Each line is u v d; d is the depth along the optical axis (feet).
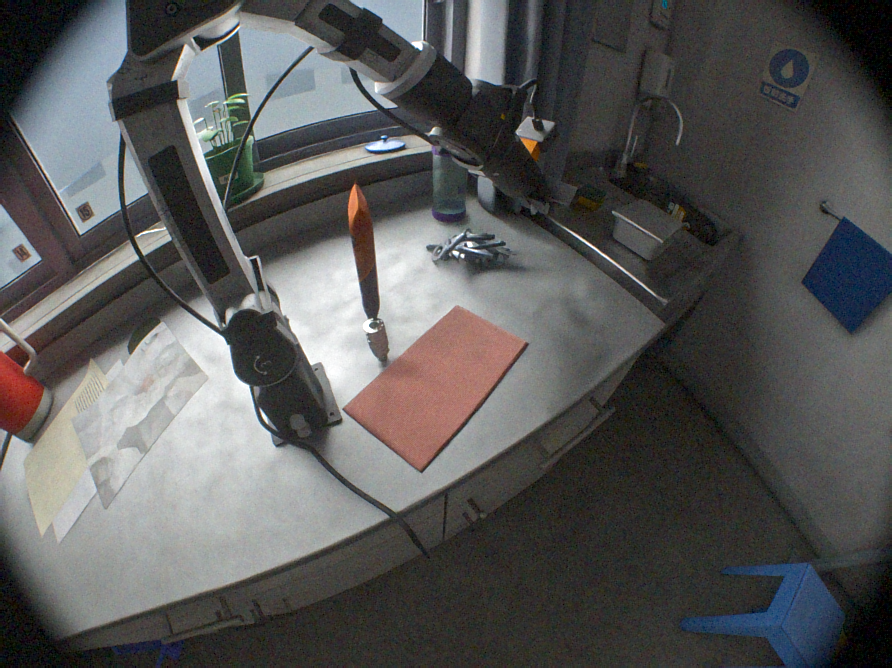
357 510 0.942
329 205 1.997
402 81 0.577
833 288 1.725
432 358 1.346
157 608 0.537
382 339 1.229
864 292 1.384
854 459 1.758
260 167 1.839
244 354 0.752
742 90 1.823
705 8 1.508
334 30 0.407
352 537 0.884
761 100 1.699
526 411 1.208
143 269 1.313
